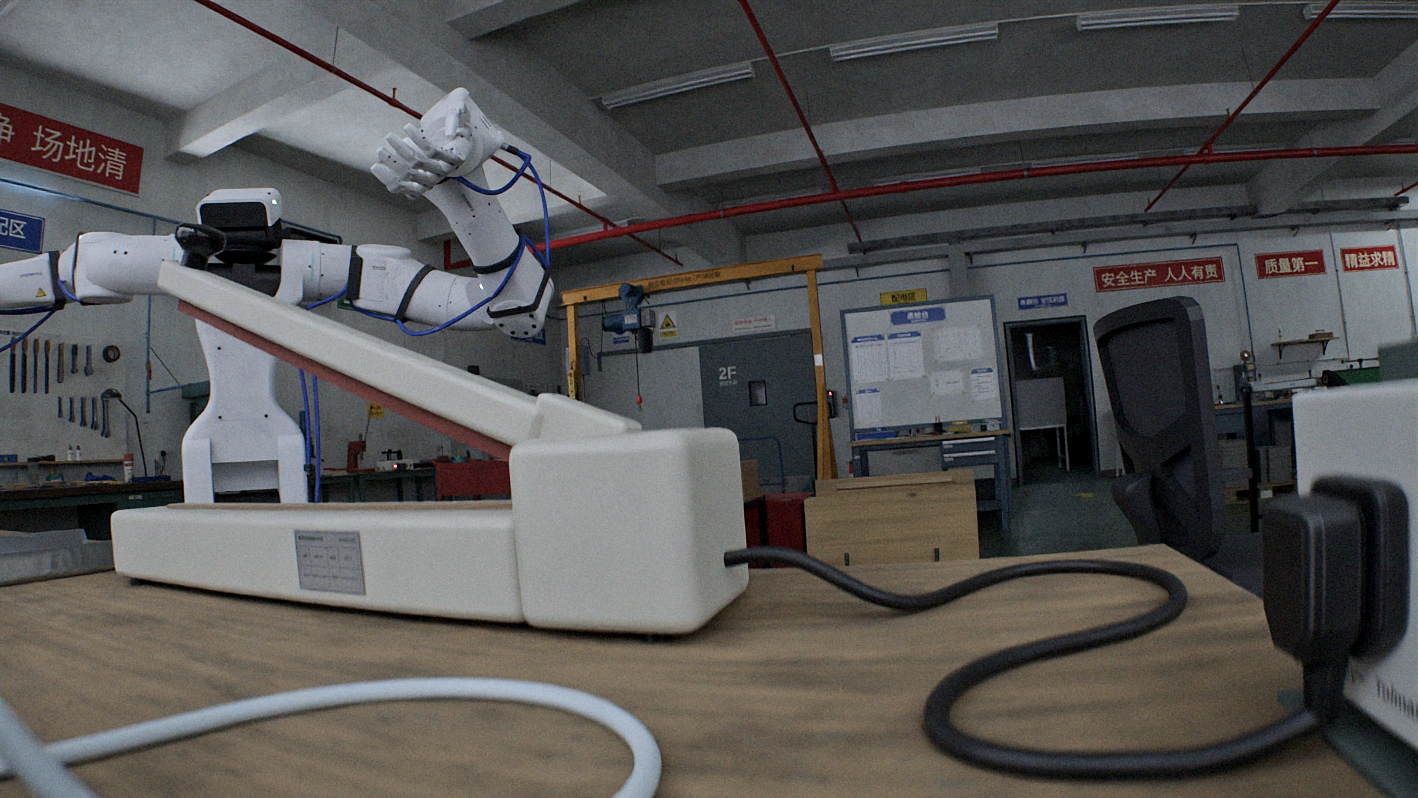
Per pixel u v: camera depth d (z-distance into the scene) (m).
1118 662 0.234
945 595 0.353
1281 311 7.516
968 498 2.949
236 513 0.428
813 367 9.170
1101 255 8.172
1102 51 4.669
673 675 0.279
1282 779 0.132
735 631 0.342
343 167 5.751
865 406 6.202
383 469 6.098
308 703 0.231
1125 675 0.221
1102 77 5.095
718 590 0.344
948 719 0.196
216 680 0.259
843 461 9.087
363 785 0.176
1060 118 5.445
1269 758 0.143
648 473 0.320
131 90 3.714
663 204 6.608
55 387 3.423
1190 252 7.889
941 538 2.965
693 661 0.297
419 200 6.882
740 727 0.221
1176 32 4.302
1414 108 4.130
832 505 3.117
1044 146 6.640
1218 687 0.194
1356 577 0.122
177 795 0.154
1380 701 0.124
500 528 0.352
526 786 0.181
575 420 0.374
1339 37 4.052
